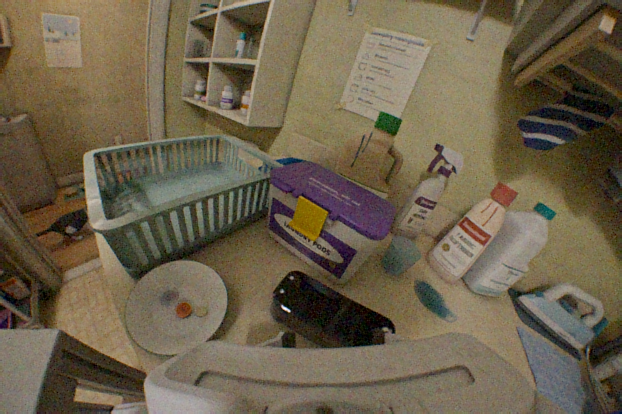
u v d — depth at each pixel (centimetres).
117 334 57.9
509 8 21.6
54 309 47.1
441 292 32.2
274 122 65.6
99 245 17.9
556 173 28.2
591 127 15.3
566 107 17.3
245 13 46.9
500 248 29.9
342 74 51.2
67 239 76.9
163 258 19.3
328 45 49.5
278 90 58.0
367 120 52.7
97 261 78.9
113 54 94.6
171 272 18.6
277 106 62.1
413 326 24.3
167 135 86.0
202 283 19.8
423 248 44.5
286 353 9.9
